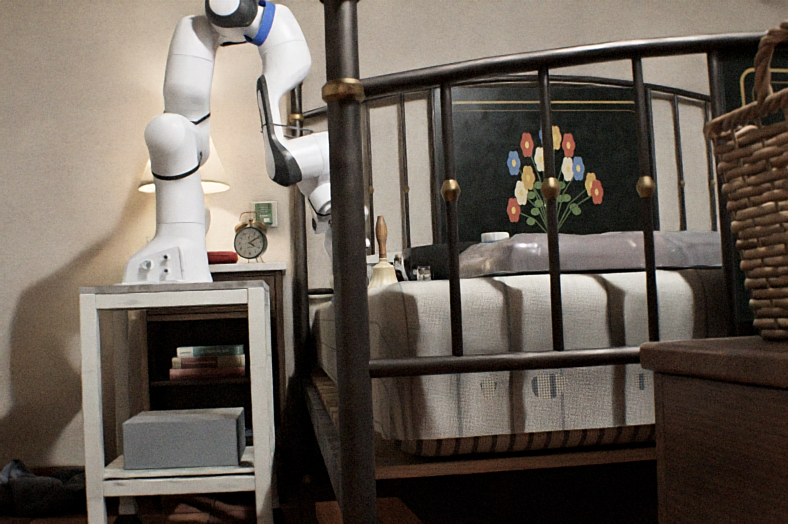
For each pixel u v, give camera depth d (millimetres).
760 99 764
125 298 1918
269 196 3063
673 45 1086
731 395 763
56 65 3005
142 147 3023
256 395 1931
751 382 702
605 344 1101
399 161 3122
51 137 2989
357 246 1021
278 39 2086
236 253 2709
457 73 1053
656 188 3167
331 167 1032
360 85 1032
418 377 1071
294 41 2095
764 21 3319
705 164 3253
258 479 1921
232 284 1940
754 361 693
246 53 3082
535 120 3133
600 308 1103
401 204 3113
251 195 3056
